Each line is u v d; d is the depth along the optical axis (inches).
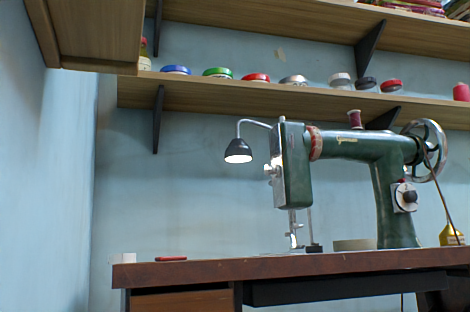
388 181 31.22
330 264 19.69
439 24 50.21
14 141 9.02
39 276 12.47
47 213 13.54
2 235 8.30
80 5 9.92
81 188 25.67
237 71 47.63
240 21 47.34
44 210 12.97
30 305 11.27
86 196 29.90
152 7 43.89
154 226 39.73
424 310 38.59
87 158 29.74
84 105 25.99
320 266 19.49
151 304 17.23
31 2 9.37
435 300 37.02
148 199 40.26
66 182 18.21
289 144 29.08
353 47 54.46
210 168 43.25
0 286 8.27
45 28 10.41
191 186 42.04
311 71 51.13
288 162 28.67
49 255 14.20
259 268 18.49
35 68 10.97
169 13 45.11
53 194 14.67
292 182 28.32
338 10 46.20
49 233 14.06
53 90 13.98
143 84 36.60
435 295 37.32
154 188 40.75
